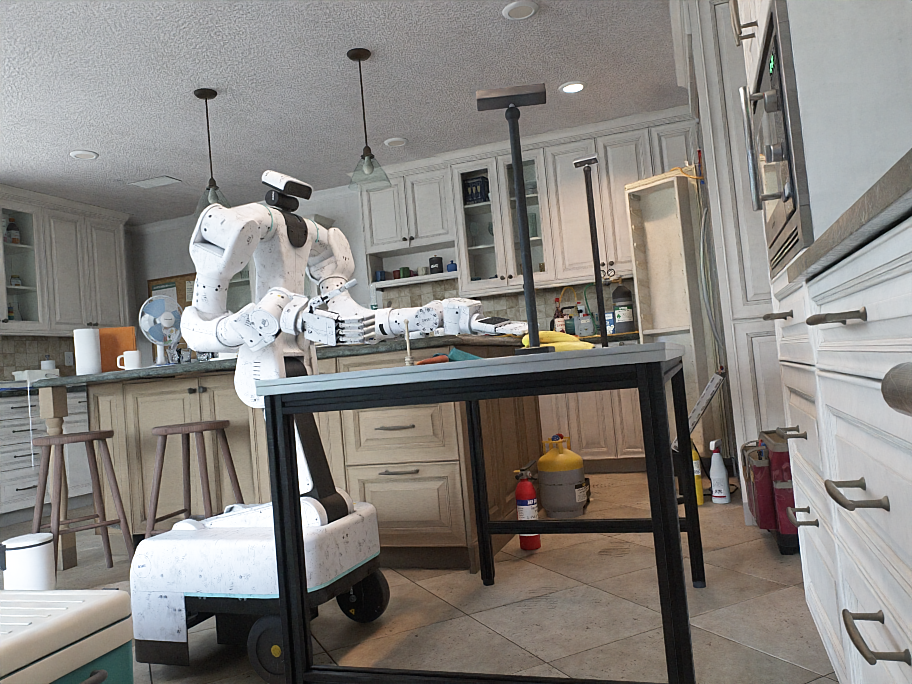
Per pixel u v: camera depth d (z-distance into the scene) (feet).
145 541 6.482
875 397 2.752
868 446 3.030
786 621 6.415
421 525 9.067
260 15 10.402
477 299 18.692
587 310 17.746
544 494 11.554
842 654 4.380
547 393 3.984
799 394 5.086
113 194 18.700
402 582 8.708
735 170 10.060
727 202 10.067
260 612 6.003
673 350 4.745
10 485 15.638
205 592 6.191
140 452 11.651
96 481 10.677
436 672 4.281
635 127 16.313
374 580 7.314
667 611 3.755
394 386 4.287
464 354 6.472
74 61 11.282
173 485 11.388
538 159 17.088
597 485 14.131
